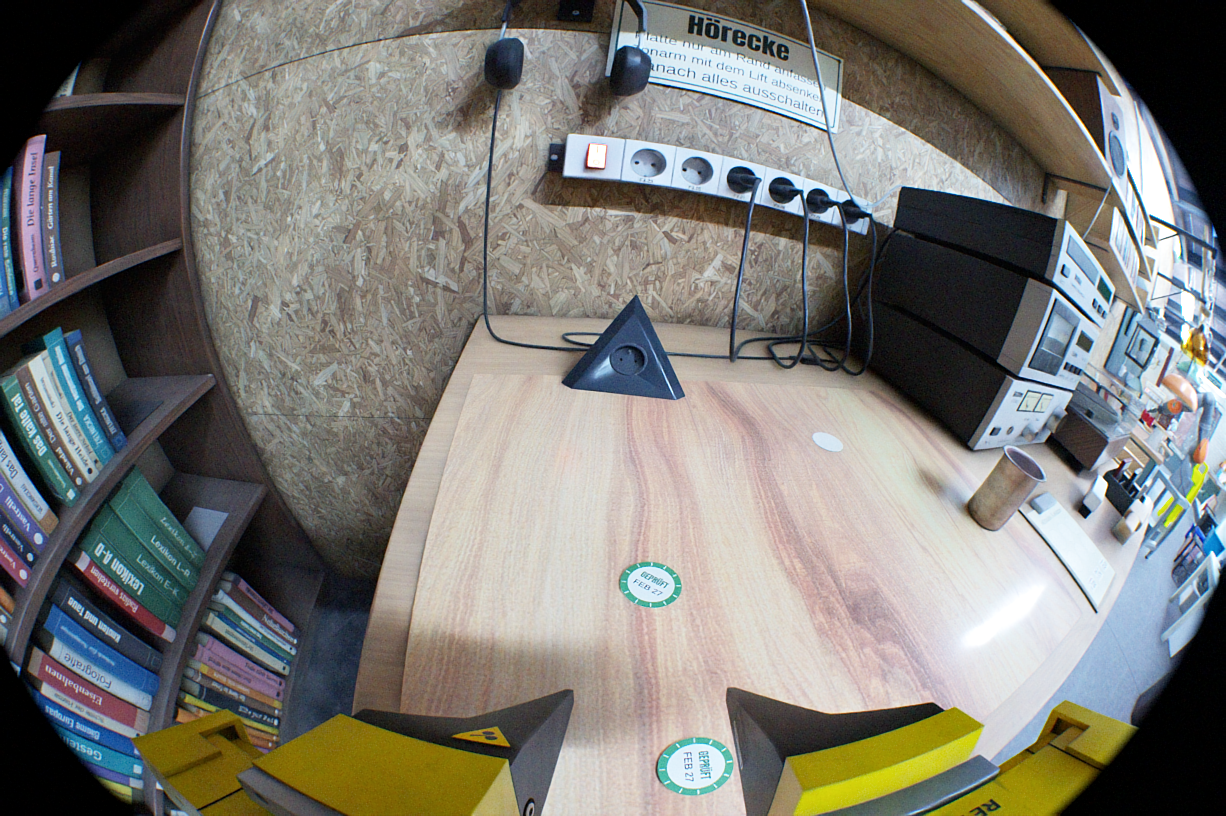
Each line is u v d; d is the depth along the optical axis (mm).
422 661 126
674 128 373
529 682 125
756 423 317
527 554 186
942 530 208
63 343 151
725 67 312
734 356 427
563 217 437
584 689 125
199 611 339
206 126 236
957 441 329
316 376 522
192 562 384
